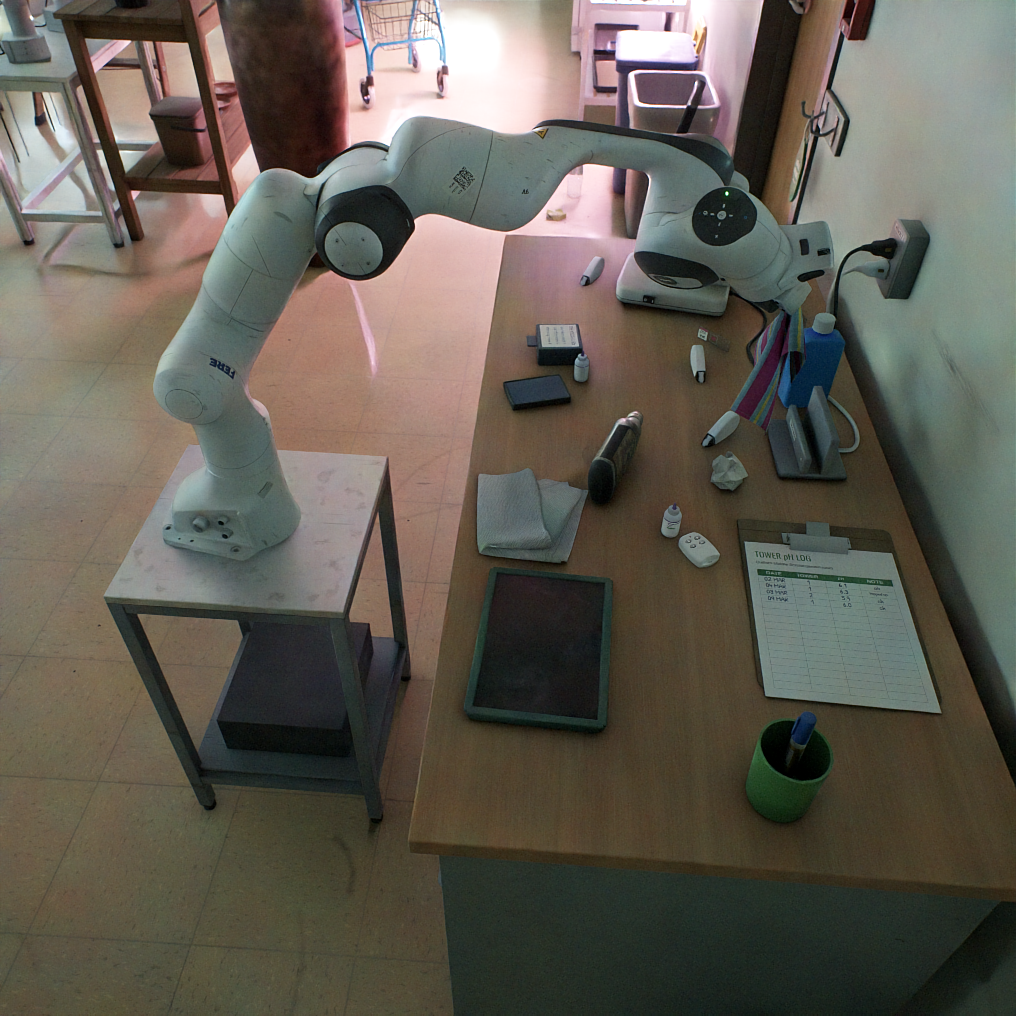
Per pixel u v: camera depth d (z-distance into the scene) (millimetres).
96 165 3368
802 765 1008
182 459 1581
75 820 1781
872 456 1466
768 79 2941
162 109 3442
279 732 1676
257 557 1403
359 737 1560
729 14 3446
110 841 1749
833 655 1155
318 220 1002
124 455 2626
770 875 958
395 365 2995
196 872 1704
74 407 2798
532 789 1013
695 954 1160
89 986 1557
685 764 1039
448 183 1002
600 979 1246
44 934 1621
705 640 1176
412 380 2930
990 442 1213
